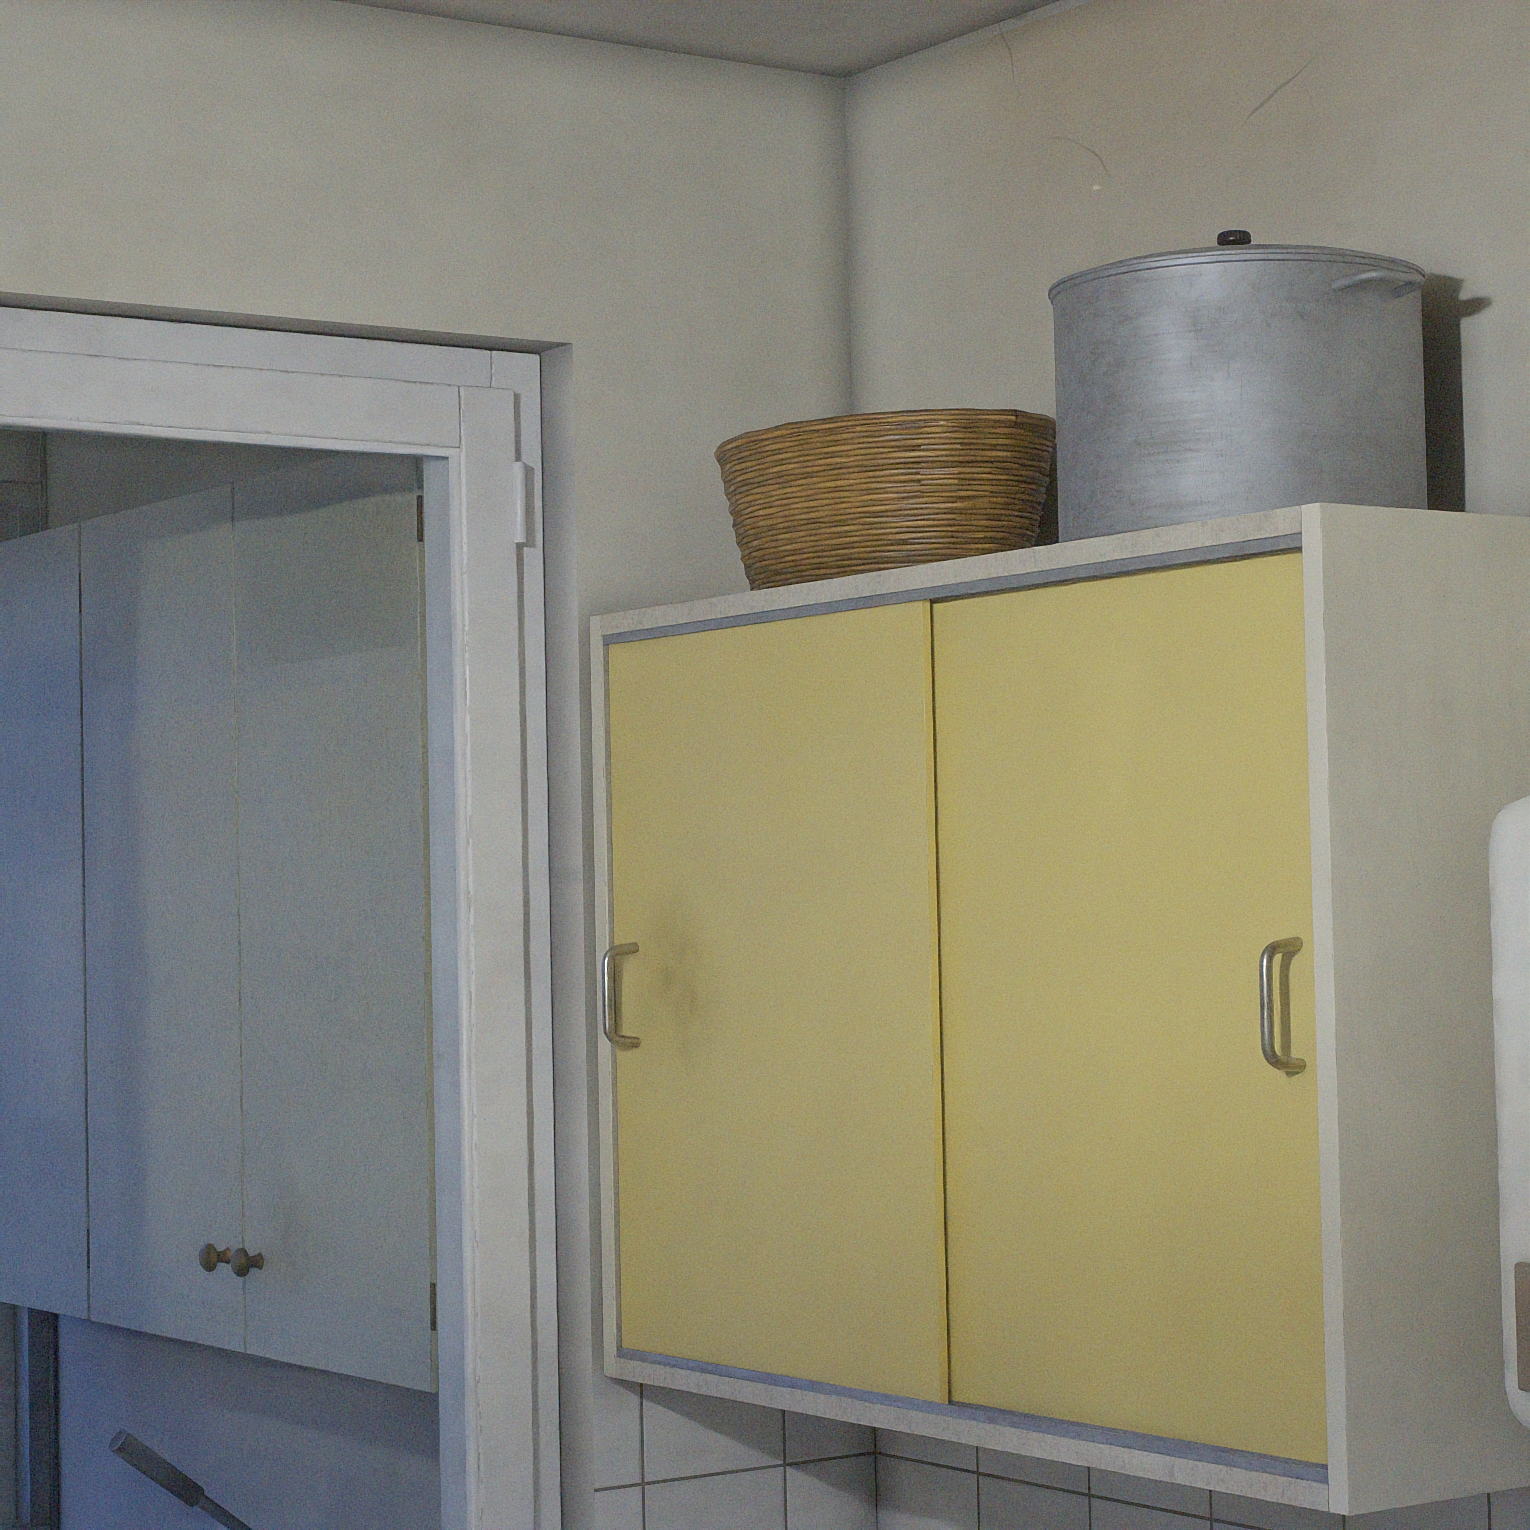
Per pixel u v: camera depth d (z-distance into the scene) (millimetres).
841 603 2631
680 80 3037
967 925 2531
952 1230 2543
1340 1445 2177
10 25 2674
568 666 2961
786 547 2769
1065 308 2447
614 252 2988
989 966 2509
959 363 2997
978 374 2975
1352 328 2366
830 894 2648
